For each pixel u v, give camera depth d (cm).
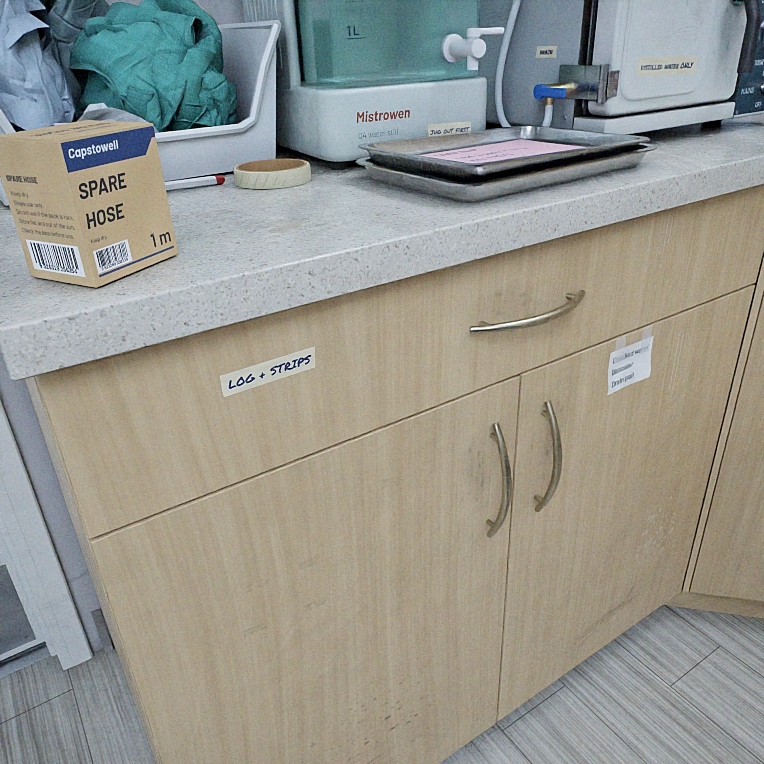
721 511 115.7
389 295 59.6
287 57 82.8
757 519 114.8
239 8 100.1
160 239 50.6
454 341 66.4
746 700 115.1
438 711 92.3
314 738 78.6
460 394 69.9
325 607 70.8
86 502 50.8
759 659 122.3
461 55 78.8
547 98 87.0
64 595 120.1
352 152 79.9
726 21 87.5
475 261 63.9
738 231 88.3
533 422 79.0
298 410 58.8
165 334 46.6
